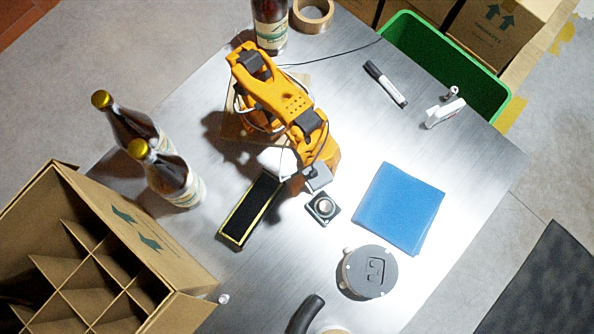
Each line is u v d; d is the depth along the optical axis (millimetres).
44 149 1687
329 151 601
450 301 1536
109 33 1864
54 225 569
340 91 841
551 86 1828
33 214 506
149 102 1760
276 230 756
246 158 795
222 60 858
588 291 1541
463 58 1188
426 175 792
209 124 815
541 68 1856
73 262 677
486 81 1185
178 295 433
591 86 1837
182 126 813
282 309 714
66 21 1885
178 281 473
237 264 736
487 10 1170
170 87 1782
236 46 869
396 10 1493
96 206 463
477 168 798
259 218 715
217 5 1916
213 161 792
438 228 762
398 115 828
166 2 1919
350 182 785
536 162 1712
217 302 715
